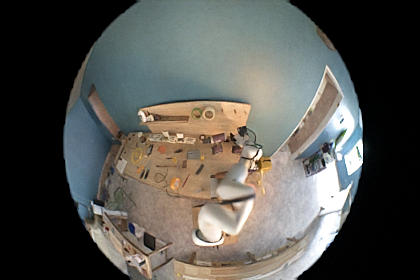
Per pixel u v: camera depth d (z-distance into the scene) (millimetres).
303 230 583
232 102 725
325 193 811
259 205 1268
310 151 1326
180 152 962
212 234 235
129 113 904
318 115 815
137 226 837
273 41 267
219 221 232
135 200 1213
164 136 1074
